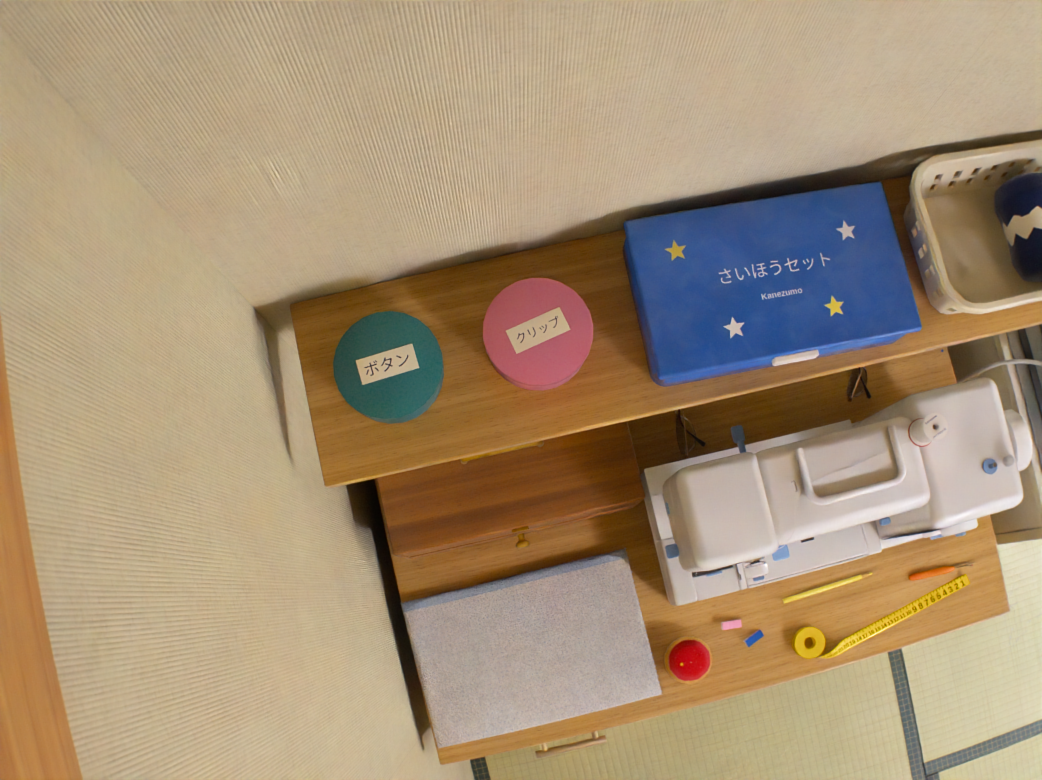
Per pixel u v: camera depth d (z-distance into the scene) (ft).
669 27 2.056
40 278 1.513
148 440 1.907
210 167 2.201
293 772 2.341
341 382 3.083
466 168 2.563
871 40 2.276
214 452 2.375
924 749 6.812
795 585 4.720
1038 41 2.402
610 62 2.163
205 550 2.117
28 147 1.536
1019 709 6.850
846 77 2.469
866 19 2.163
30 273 1.475
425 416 3.209
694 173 2.949
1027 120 3.008
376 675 3.929
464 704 4.599
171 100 1.872
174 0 1.557
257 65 1.838
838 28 2.188
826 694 6.876
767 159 2.954
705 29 2.093
